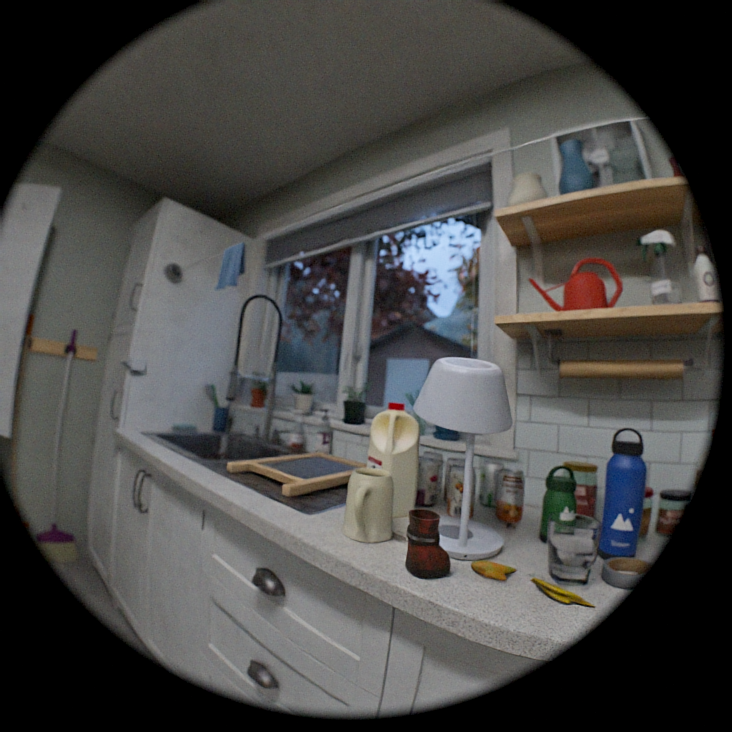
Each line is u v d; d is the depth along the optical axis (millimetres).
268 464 1050
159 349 1590
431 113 1360
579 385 857
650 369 671
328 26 1004
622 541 494
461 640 398
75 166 1718
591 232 882
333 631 537
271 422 1648
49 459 1609
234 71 1208
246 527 723
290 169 1846
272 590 611
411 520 495
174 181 2013
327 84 1261
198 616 794
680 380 701
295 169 1843
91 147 1654
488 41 985
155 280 1578
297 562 609
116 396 1551
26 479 1492
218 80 1253
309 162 1774
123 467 1335
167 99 1348
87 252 1806
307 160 1758
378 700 444
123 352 1588
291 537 592
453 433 1075
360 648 489
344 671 496
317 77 1229
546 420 895
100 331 1867
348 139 1575
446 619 393
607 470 554
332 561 525
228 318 1899
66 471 1675
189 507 914
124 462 1334
